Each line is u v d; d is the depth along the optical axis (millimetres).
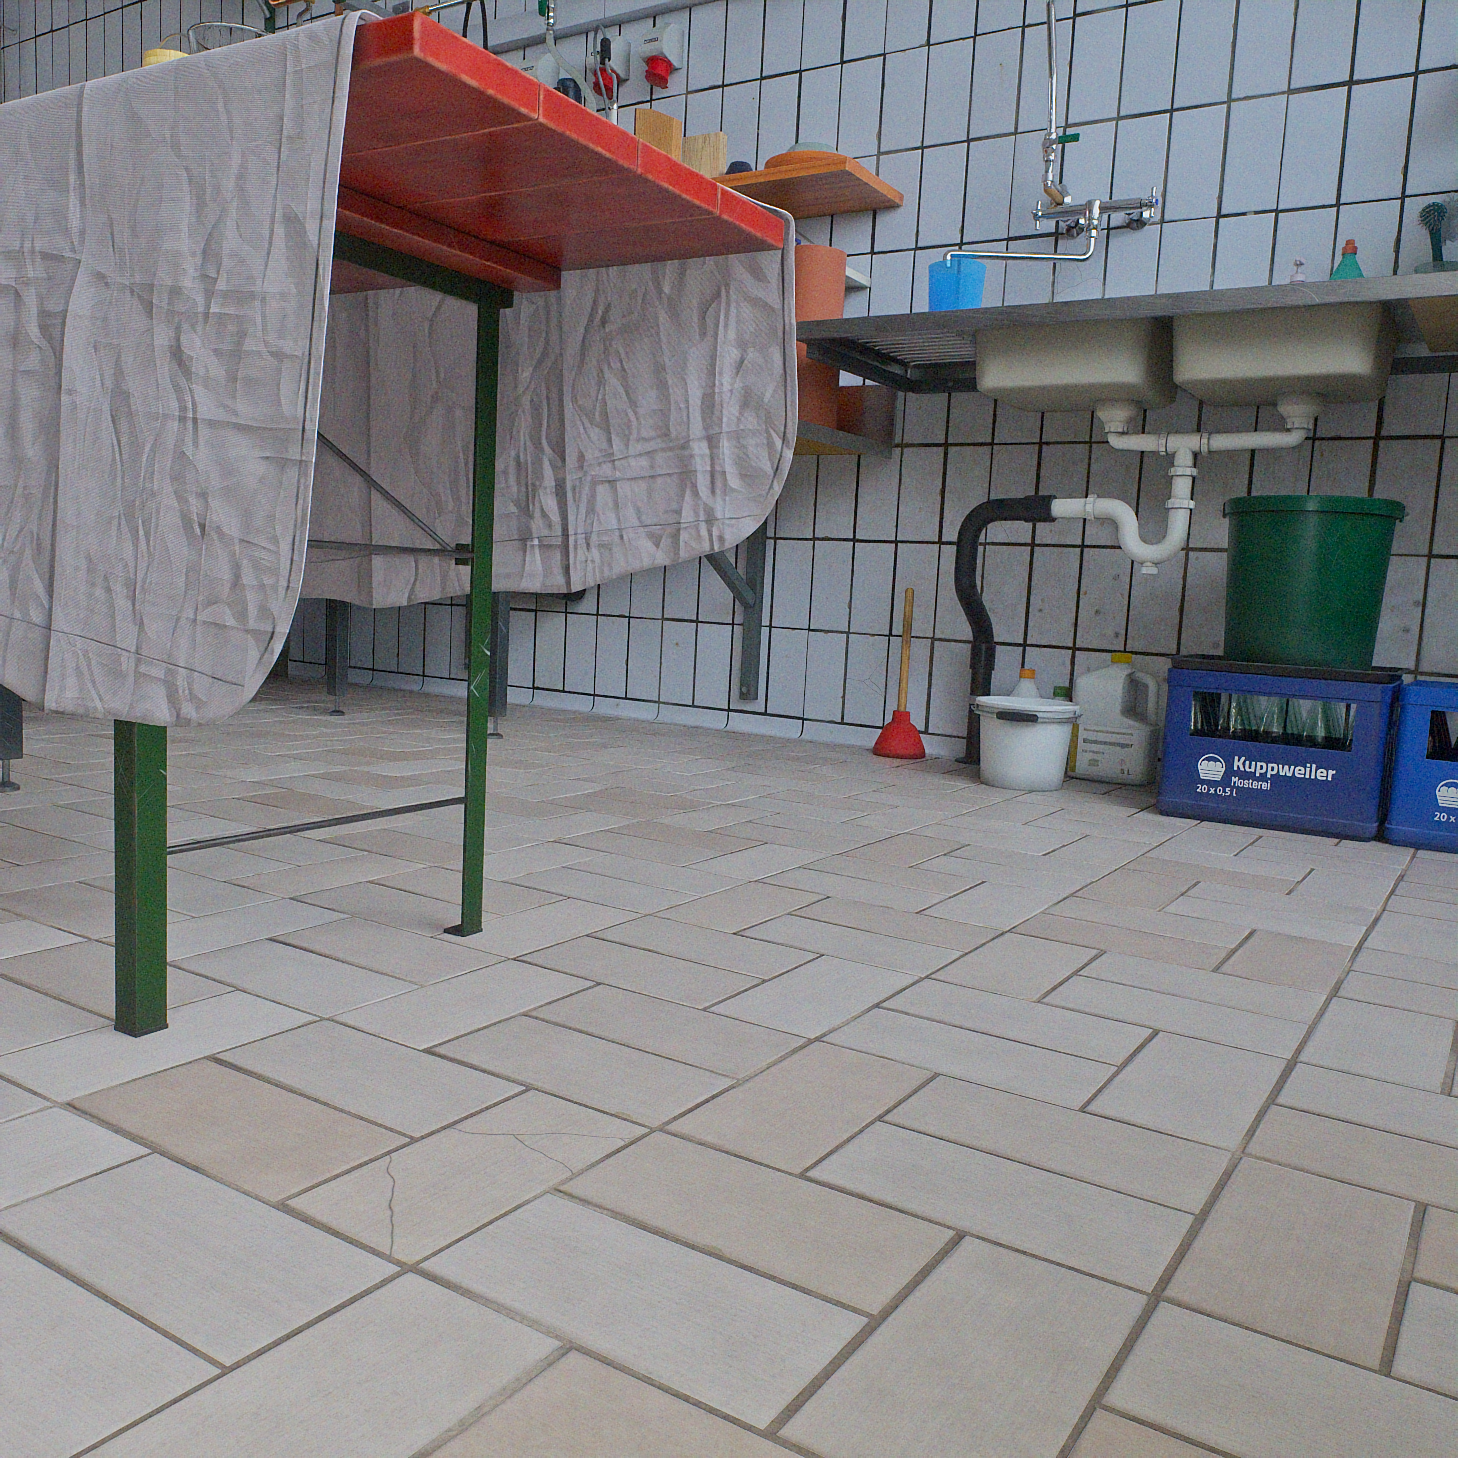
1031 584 3181
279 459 895
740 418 1290
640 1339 698
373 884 1666
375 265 1235
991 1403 658
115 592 1003
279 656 4624
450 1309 718
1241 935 1633
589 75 3804
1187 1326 738
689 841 2048
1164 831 2360
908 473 3338
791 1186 886
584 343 1383
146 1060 1048
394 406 1530
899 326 2679
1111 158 3002
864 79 3327
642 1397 649
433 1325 702
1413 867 2141
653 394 1341
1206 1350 715
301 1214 817
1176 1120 1034
